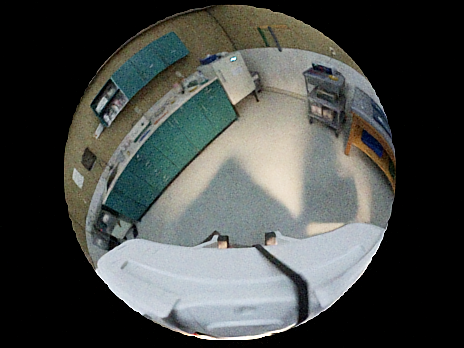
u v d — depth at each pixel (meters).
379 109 0.477
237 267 0.063
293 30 0.798
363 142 0.967
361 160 1.122
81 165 1.283
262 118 2.156
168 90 1.885
